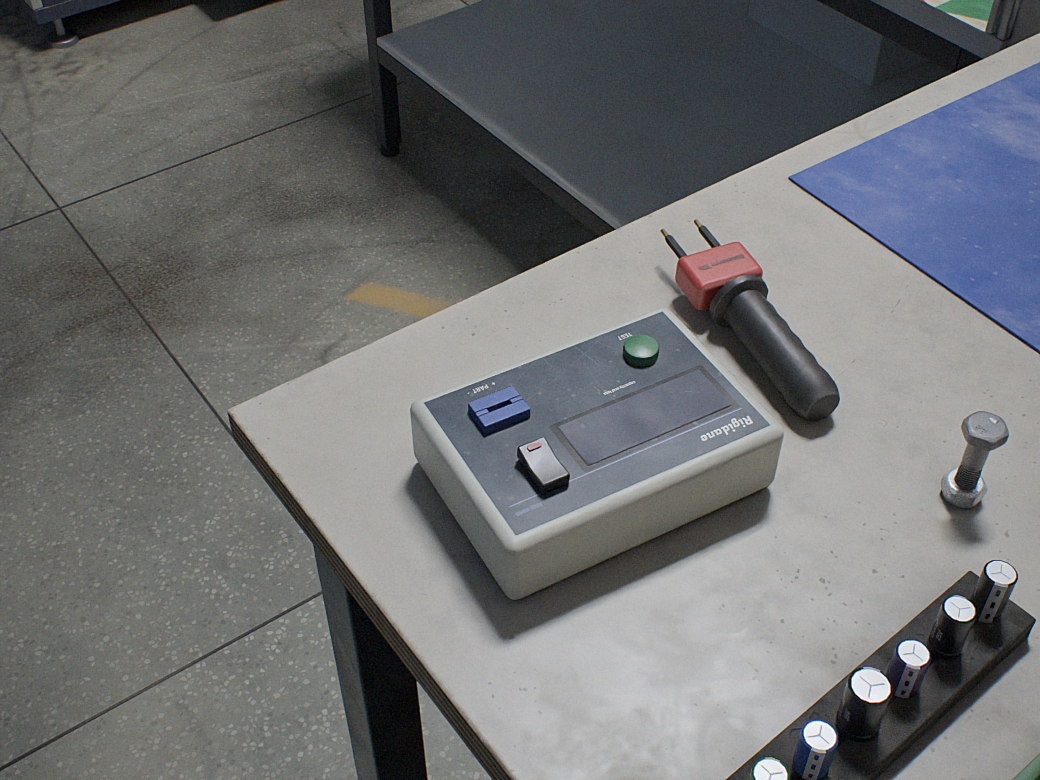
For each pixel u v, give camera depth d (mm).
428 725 1366
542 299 648
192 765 1332
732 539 537
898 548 534
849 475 563
